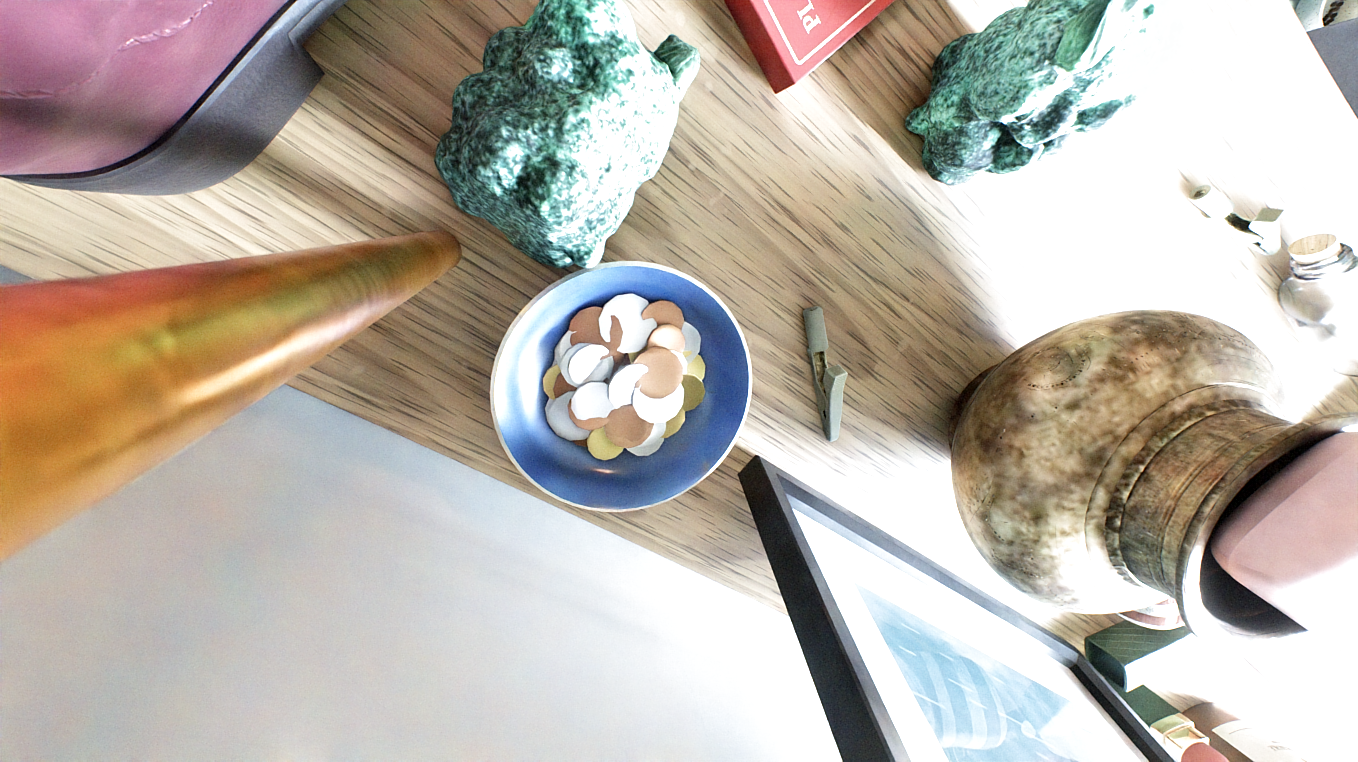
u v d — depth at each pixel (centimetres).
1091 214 29.8
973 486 24.7
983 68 21.2
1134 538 21.9
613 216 18.7
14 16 9.6
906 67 24.9
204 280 5.5
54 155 13.0
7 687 11.9
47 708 11.9
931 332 29.2
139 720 12.4
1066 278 30.6
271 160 19.6
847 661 17.8
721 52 22.6
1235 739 42.3
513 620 21.7
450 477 28.5
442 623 19.4
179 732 12.6
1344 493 18.3
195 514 17.6
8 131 11.2
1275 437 19.1
